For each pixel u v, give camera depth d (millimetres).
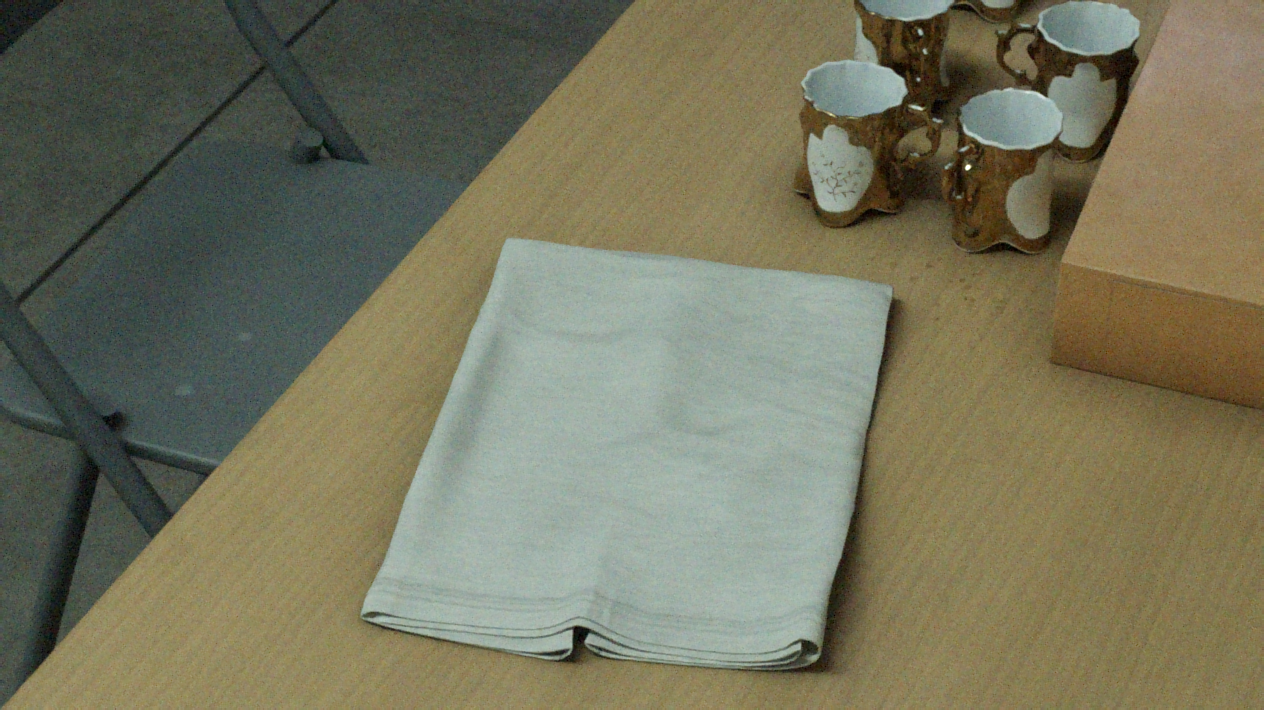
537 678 1337
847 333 1522
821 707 1321
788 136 1689
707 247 1602
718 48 1765
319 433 1478
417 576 1377
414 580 1375
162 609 1375
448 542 1396
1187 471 1450
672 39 1773
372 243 2084
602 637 1347
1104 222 1501
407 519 1399
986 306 1558
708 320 1523
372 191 2135
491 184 1652
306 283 2046
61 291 2785
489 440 1457
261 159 2169
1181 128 1569
